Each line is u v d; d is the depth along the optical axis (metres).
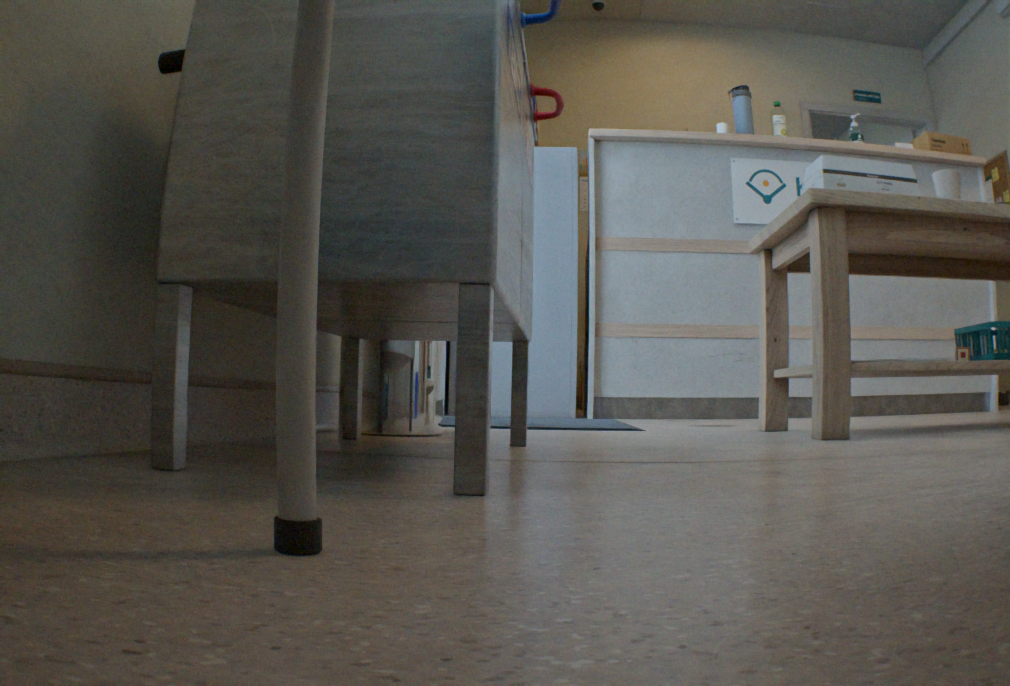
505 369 2.748
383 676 0.178
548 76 5.053
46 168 0.578
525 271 0.966
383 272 0.575
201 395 0.909
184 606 0.220
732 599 0.251
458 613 0.242
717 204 2.731
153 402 0.591
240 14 0.619
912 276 1.606
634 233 2.757
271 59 0.609
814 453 0.923
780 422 1.591
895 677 0.152
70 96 0.603
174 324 0.596
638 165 2.782
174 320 0.597
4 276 0.527
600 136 2.759
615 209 2.775
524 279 0.945
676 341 2.696
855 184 1.246
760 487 0.587
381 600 0.254
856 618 0.209
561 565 0.320
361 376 1.189
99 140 0.662
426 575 0.296
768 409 1.598
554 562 0.326
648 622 0.229
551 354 2.735
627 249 2.750
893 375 1.460
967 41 3.986
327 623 0.221
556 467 0.797
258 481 0.569
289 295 0.323
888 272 1.613
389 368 1.302
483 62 0.585
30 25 0.522
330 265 0.581
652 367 2.697
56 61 0.571
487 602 0.257
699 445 1.161
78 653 0.159
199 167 0.605
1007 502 0.386
